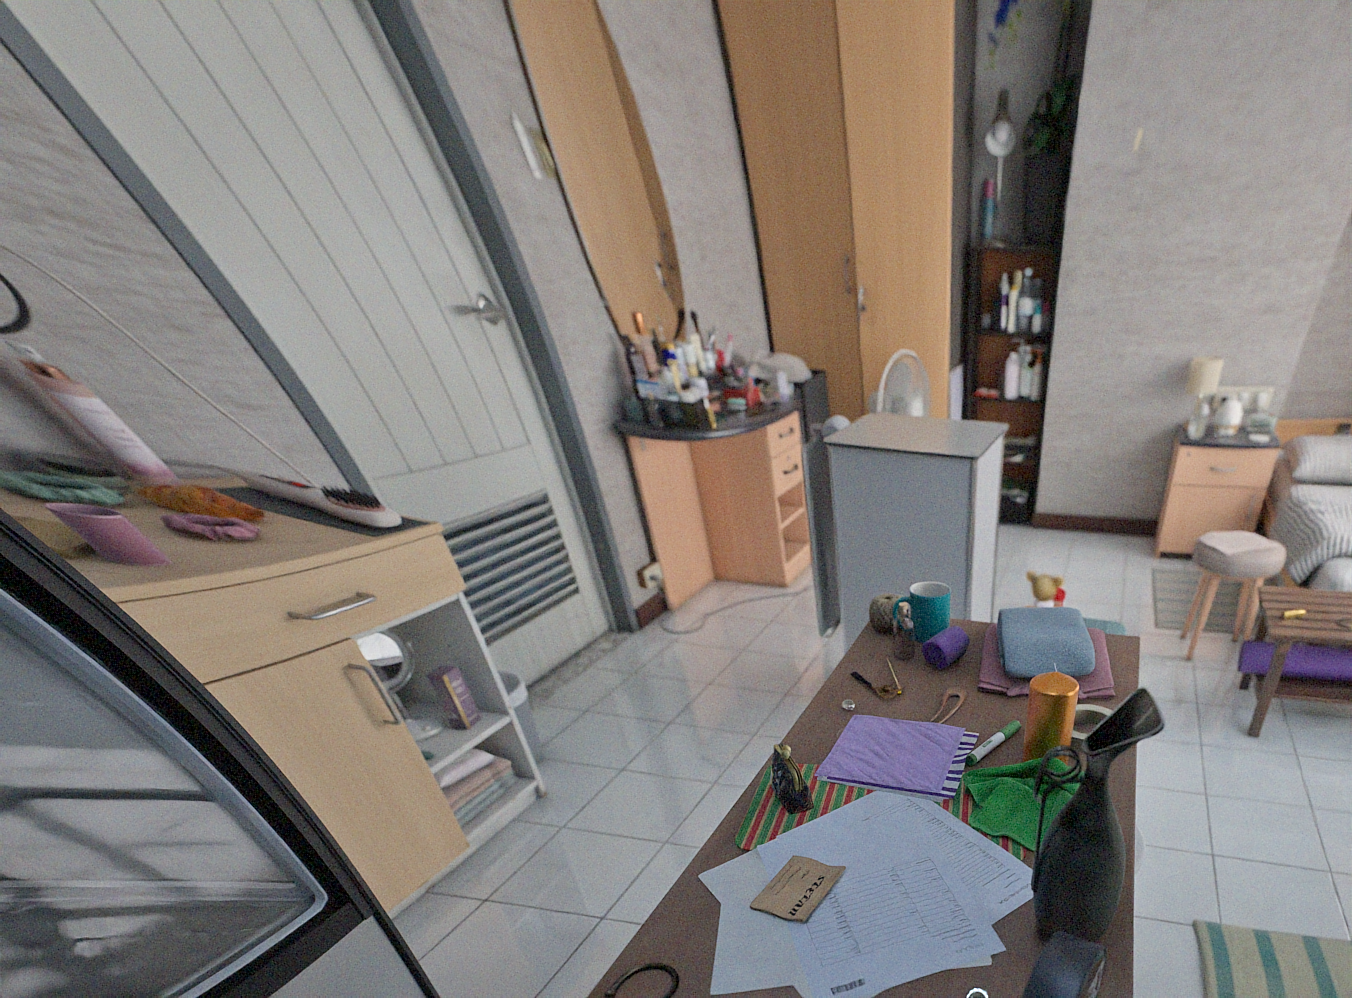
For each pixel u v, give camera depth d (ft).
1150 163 11.686
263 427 6.307
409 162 7.761
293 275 6.897
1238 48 11.182
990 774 3.549
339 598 5.357
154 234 6.034
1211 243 11.969
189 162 6.555
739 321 12.312
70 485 5.375
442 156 7.929
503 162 8.212
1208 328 12.470
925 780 3.577
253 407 6.273
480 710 6.900
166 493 5.417
